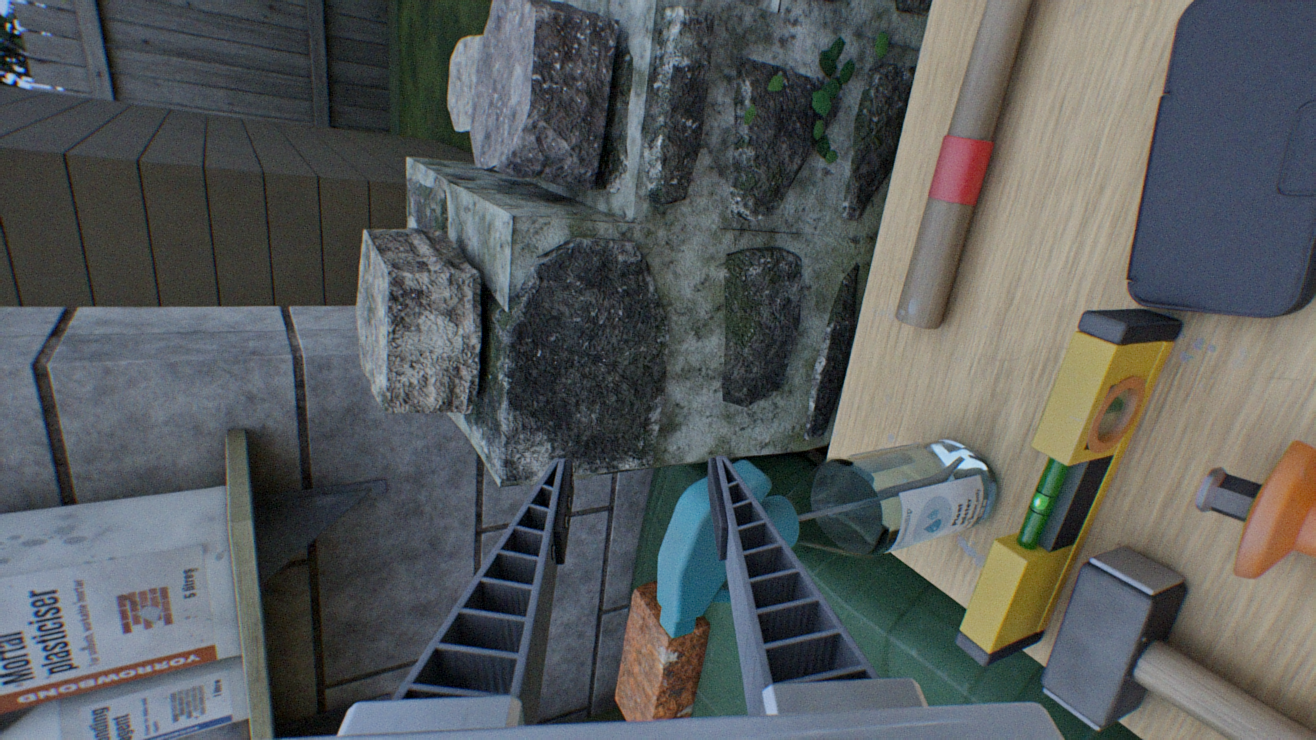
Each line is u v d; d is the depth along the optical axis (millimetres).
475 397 650
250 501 710
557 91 549
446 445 997
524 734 94
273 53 4095
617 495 1197
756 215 623
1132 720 429
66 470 778
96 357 764
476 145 679
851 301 735
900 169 542
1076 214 432
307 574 961
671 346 652
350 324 980
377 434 939
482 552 1097
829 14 604
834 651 138
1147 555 413
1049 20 437
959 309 508
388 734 93
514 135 576
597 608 1271
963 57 489
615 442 651
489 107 631
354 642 1038
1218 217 354
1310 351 344
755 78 579
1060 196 439
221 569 733
